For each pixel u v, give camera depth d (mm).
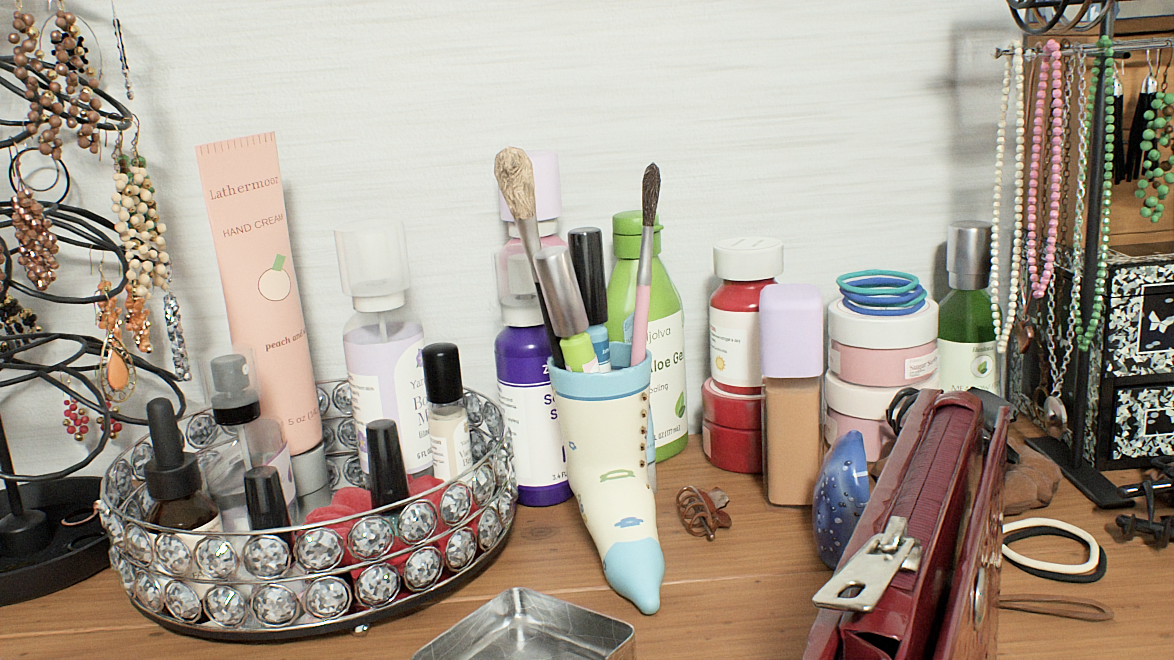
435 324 665
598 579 505
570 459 514
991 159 646
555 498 583
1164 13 549
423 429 581
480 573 519
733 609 471
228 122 625
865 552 233
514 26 615
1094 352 565
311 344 666
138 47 611
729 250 582
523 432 571
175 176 633
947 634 230
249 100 622
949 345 625
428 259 653
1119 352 556
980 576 276
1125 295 547
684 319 669
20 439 678
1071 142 575
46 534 568
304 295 657
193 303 656
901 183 649
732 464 607
